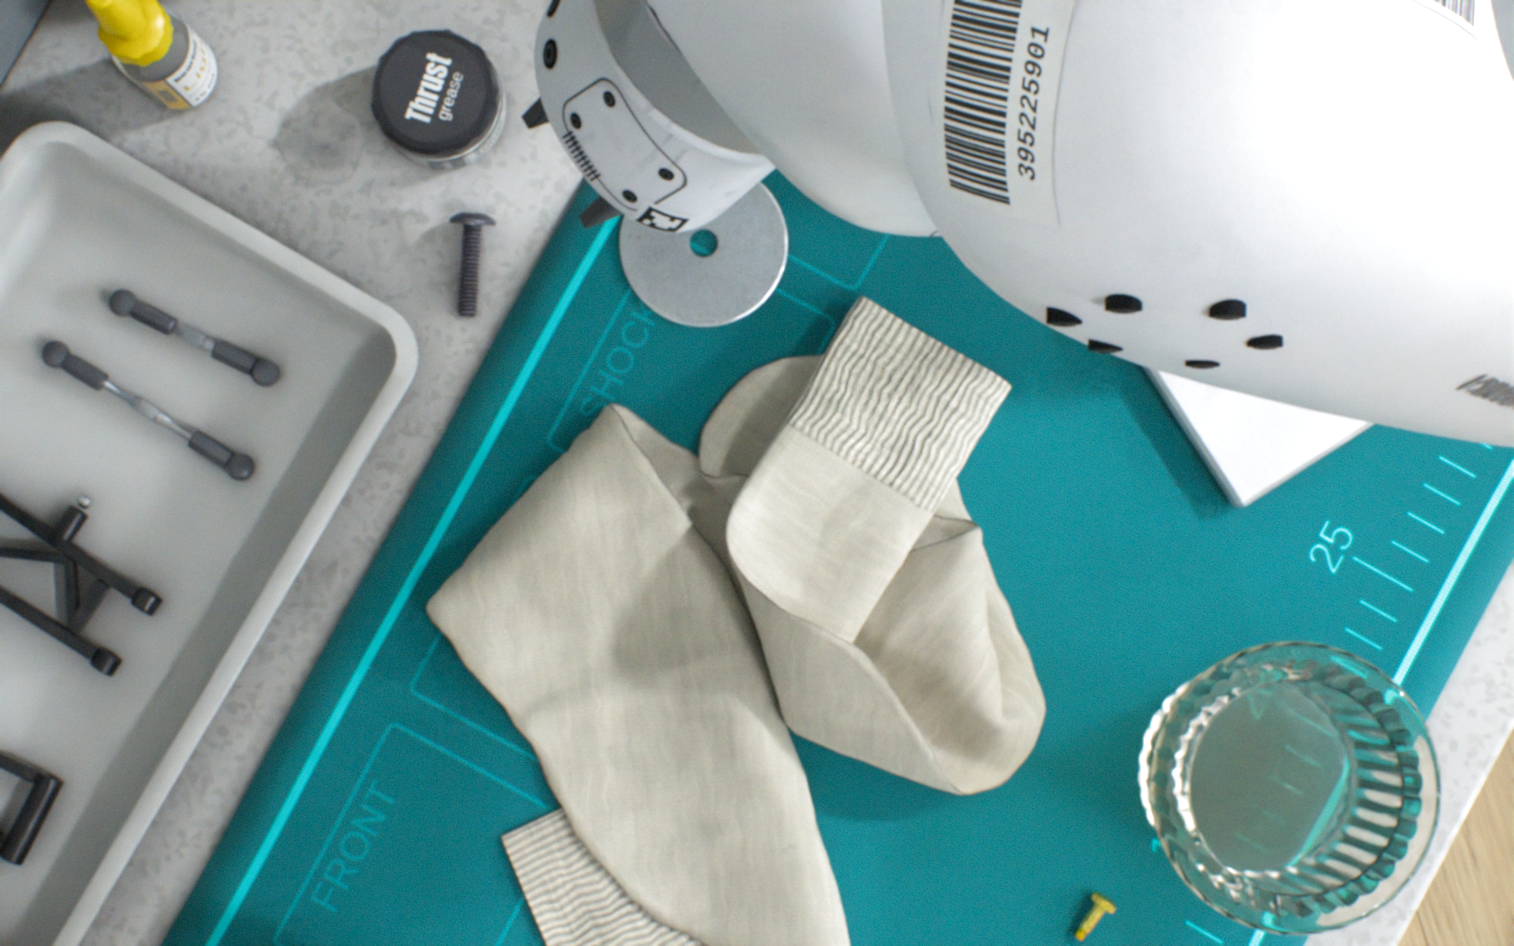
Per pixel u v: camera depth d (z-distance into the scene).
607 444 0.734
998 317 0.751
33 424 0.748
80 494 0.746
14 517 0.738
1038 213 0.314
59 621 0.744
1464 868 1.635
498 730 0.742
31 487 0.747
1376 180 0.310
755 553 0.728
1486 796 1.638
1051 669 0.744
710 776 0.731
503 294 0.753
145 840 0.742
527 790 0.741
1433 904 1.633
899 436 0.738
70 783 0.741
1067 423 0.749
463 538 0.746
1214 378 0.359
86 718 0.742
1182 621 0.745
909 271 0.752
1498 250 0.333
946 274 0.752
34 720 0.742
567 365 0.749
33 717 0.742
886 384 0.741
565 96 0.648
